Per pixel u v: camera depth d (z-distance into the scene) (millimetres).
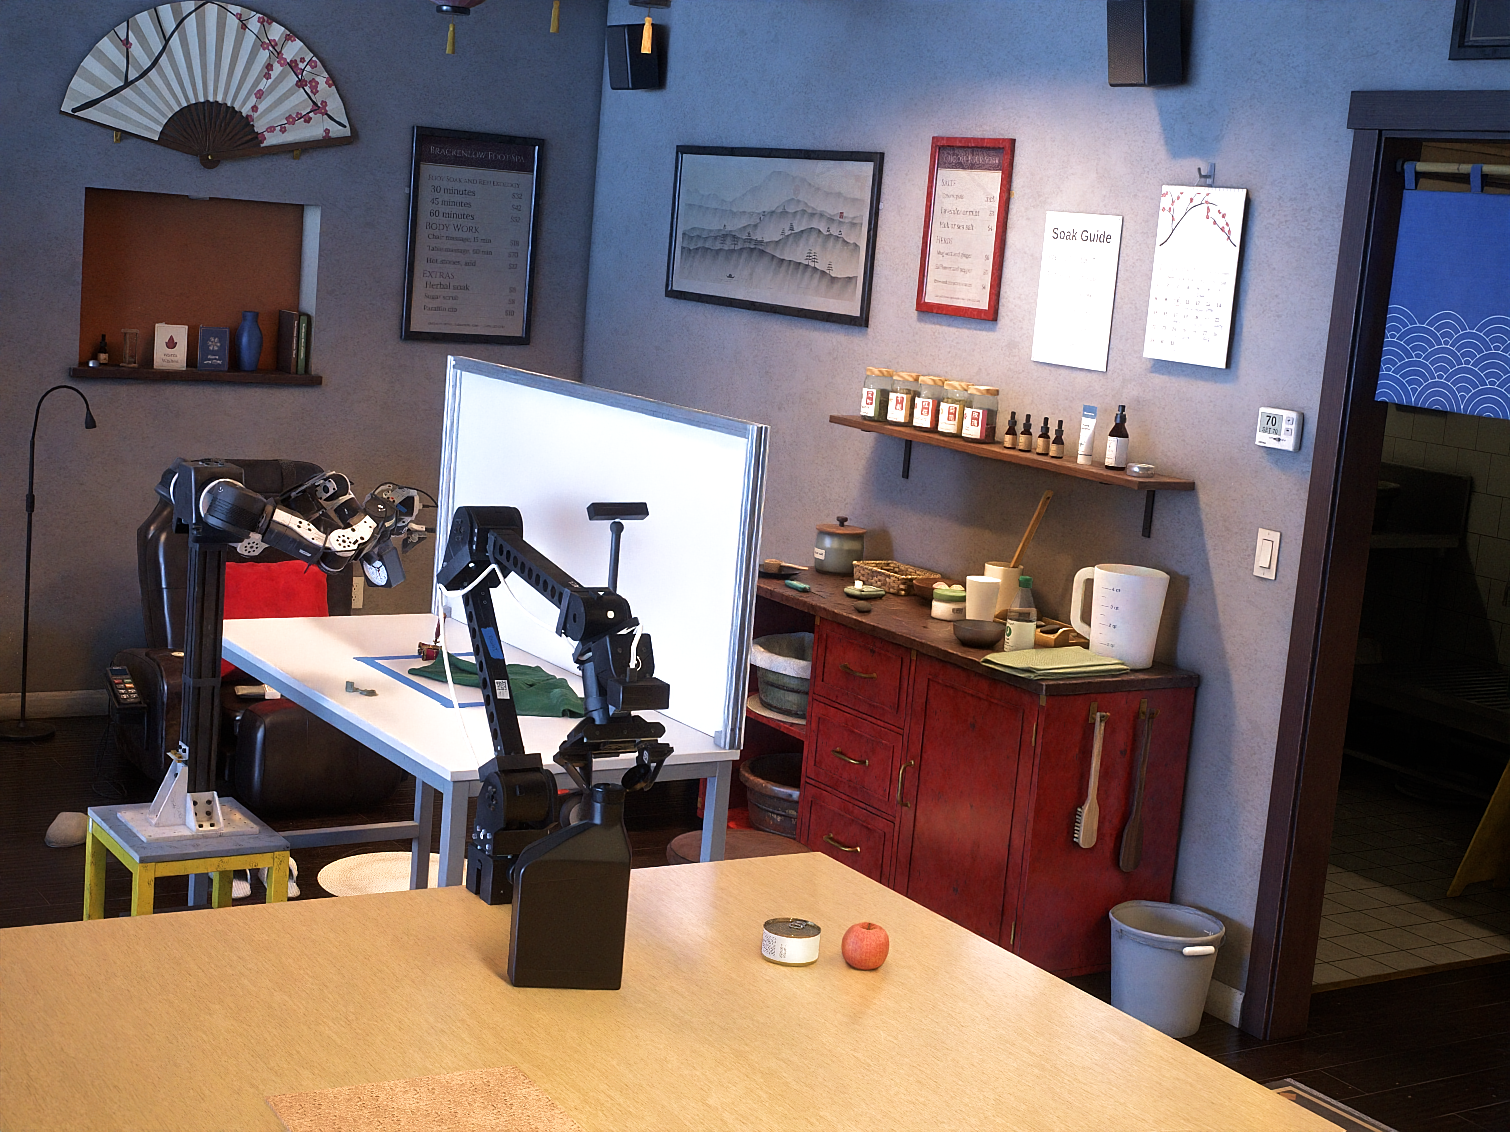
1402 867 6860
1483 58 4644
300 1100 2333
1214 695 5365
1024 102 5945
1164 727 5365
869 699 5739
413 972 2756
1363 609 8571
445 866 4137
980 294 6103
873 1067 2576
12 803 6253
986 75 6081
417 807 5645
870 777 5740
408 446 7786
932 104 6290
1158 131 5507
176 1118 2272
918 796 5564
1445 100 4727
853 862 5810
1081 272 5750
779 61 6959
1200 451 5395
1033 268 5922
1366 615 8559
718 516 4504
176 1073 2385
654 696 2688
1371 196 4916
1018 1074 2593
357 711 4488
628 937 2960
